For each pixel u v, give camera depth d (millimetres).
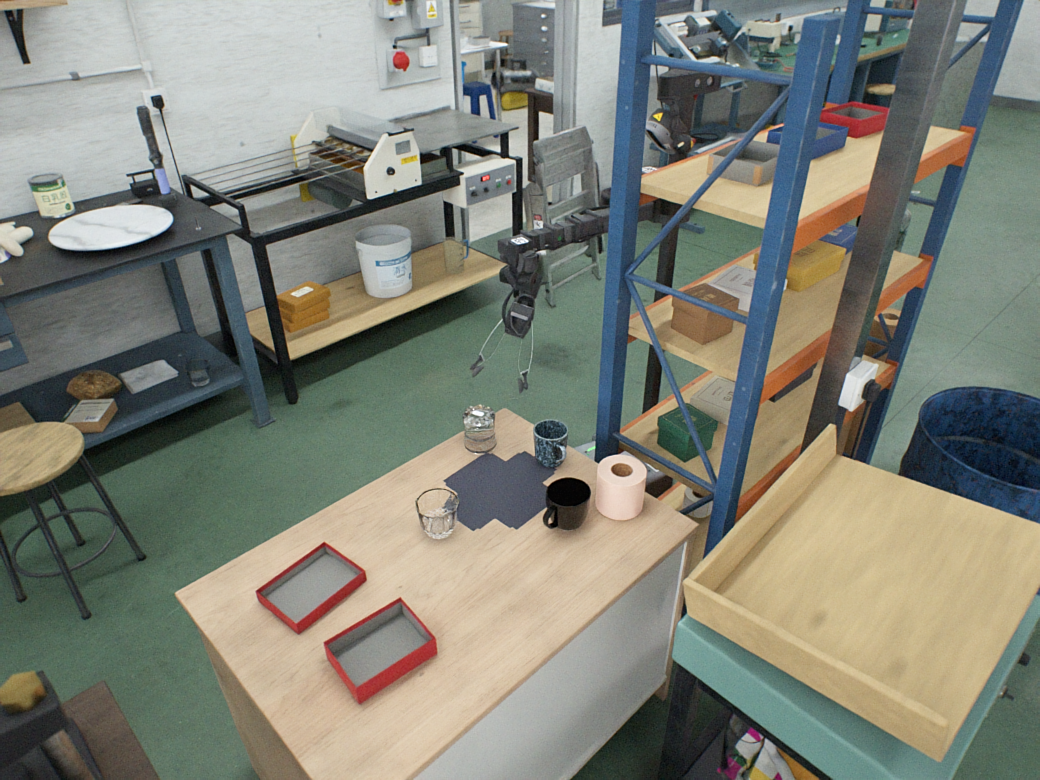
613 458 1630
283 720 1226
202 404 3078
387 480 1727
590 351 3405
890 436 2852
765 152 1658
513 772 1457
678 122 1762
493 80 7147
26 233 2428
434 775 1230
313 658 1325
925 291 2133
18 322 2800
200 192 3085
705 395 2052
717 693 1306
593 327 3593
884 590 1216
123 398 2793
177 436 2896
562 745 1584
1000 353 3355
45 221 2594
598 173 3764
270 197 3313
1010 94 7075
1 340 2161
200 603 1431
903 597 1197
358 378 3232
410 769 1155
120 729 1173
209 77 2930
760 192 1507
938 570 1223
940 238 2024
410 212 3898
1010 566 1198
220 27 2885
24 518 2519
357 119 3462
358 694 1234
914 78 1271
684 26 4332
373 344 3477
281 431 2916
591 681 1554
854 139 1823
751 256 2092
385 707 1244
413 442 2849
